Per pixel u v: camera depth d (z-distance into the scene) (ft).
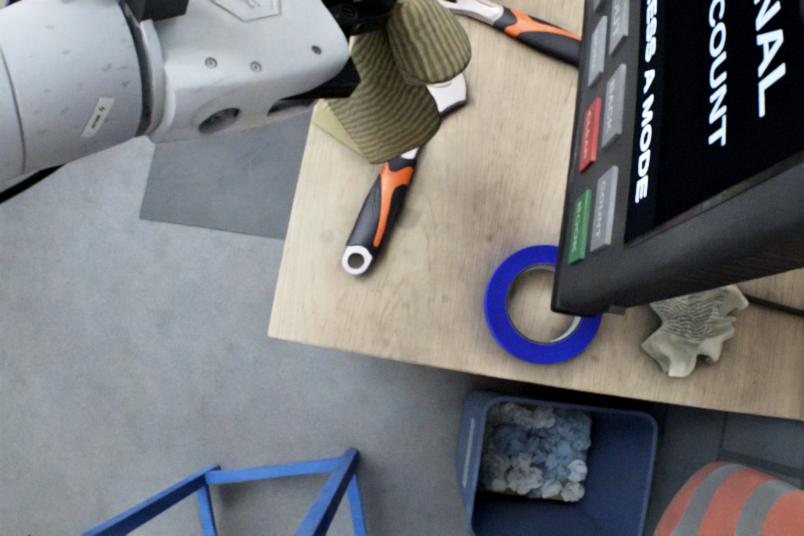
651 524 3.331
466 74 2.231
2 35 0.641
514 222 2.157
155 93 0.798
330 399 4.985
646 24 1.263
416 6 1.206
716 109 0.864
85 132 0.748
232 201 5.188
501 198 2.169
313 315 2.121
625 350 2.096
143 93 0.820
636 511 3.346
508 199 2.168
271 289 5.105
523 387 4.985
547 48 2.188
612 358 2.093
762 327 2.100
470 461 3.721
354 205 2.169
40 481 4.896
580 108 1.861
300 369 5.019
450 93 2.175
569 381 2.084
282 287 2.134
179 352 5.043
